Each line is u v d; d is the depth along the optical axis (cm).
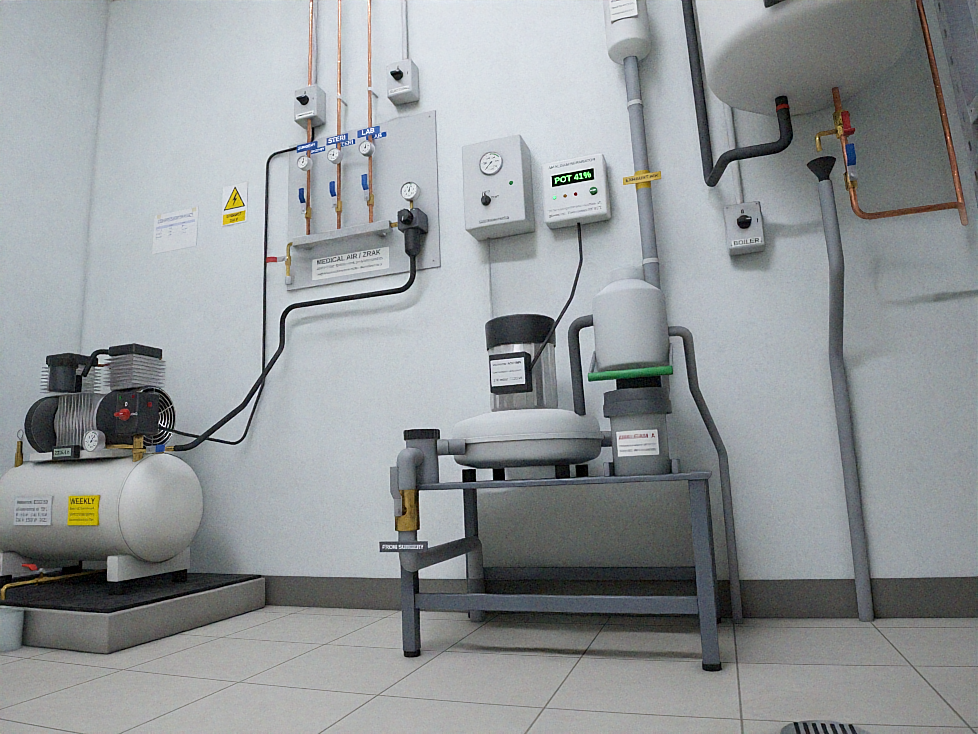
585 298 184.9
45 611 154.5
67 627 151.4
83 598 164.4
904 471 152.5
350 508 199.9
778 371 165.2
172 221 241.7
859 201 164.4
